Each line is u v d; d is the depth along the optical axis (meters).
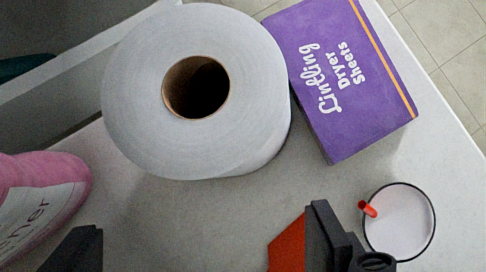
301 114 0.575
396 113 0.525
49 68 0.577
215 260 0.516
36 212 0.423
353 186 0.564
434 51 1.591
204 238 0.520
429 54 1.585
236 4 1.509
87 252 0.130
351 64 0.530
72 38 0.892
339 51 0.532
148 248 0.507
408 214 0.478
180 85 0.383
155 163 0.325
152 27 0.349
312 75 0.519
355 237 0.153
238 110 0.344
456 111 1.549
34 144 0.816
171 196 0.525
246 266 0.520
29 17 0.887
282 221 0.540
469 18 1.649
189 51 0.349
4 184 0.362
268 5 1.528
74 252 0.126
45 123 0.751
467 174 0.593
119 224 0.508
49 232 0.476
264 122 0.345
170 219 0.519
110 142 0.528
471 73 1.595
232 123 0.341
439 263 0.559
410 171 0.581
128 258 0.501
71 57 0.586
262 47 0.359
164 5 0.624
